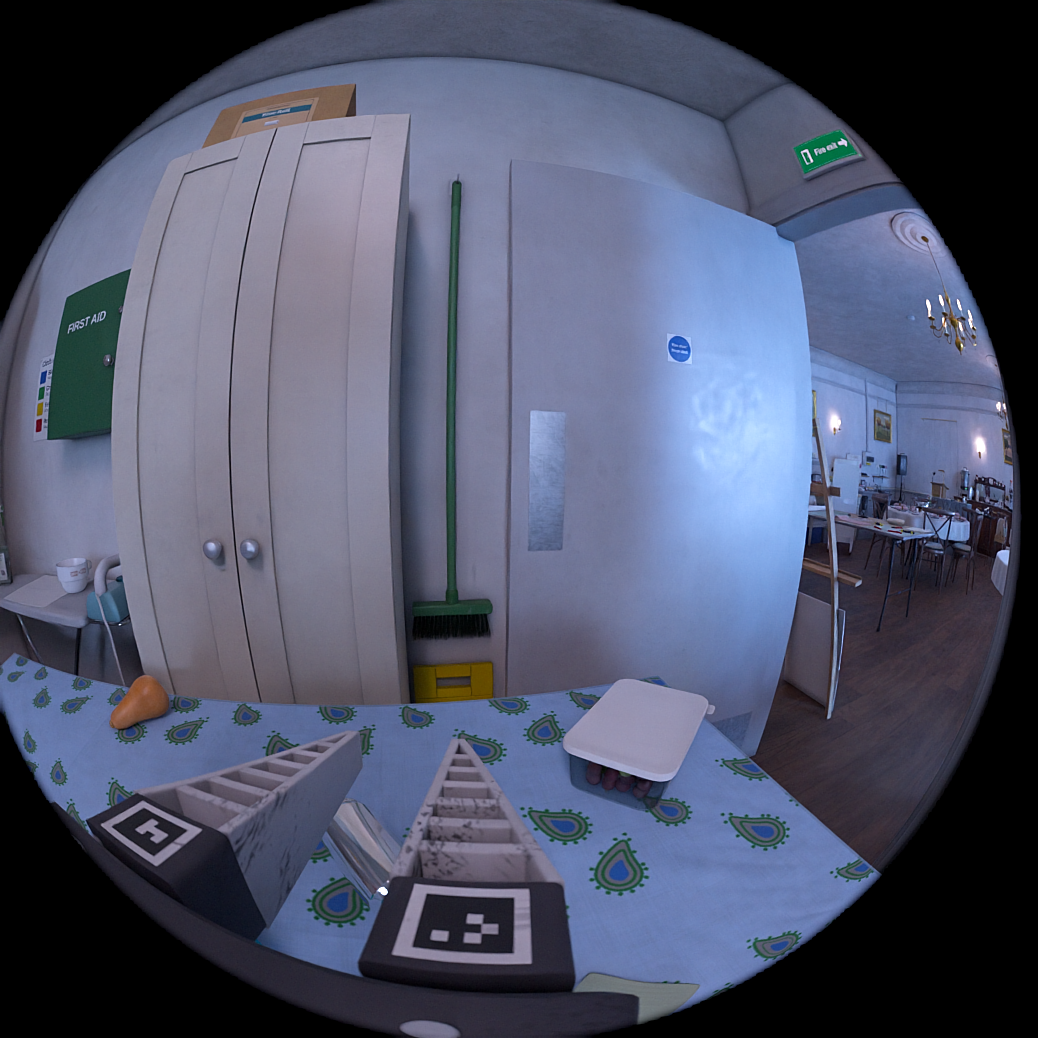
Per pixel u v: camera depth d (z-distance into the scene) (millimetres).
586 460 1122
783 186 974
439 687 1241
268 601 710
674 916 247
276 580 713
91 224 776
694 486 1175
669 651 1247
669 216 1045
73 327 754
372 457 706
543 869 57
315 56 752
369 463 706
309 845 85
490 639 1261
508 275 1112
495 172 1050
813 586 3612
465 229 1070
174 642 694
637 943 223
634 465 1141
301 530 711
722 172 1154
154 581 671
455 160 1024
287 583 719
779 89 632
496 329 1132
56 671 498
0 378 693
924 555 4408
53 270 759
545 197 996
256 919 51
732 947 179
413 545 1183
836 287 3335
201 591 692
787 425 1194
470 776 105
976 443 4256
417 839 67
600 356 1085
